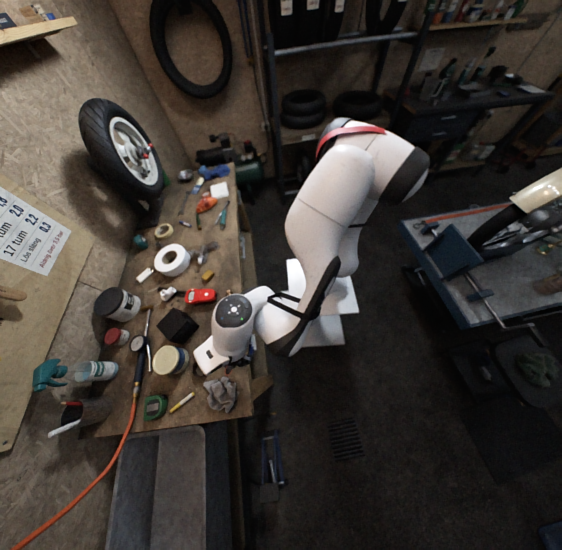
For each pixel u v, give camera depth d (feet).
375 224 6.430
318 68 4.926
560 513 2.786
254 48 4.385
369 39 3.636
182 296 2.495
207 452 2.097
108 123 2.045
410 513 3.043
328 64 4.877
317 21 3.225
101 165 2.037
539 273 2.676
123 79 3.549
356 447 3.880
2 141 1.601
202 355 1.276
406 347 4.433
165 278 2.688
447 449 3.417
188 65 4.441
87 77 2.678
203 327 2.269
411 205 6.728
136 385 1.938
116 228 2.873
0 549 1.137
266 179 7.888
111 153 2.025
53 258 1.874
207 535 1.729
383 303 5.036
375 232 6.257
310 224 0.917
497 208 3.390
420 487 3.198
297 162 6.862
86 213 2.392
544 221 2.022
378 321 4.815
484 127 7.129
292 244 1.017
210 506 1.897
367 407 3.926
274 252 6.240
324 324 4.885
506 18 4.056
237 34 4.124
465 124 5.210
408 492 3.184
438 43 4.734
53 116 2.108
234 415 1.786
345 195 0.837
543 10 4.304
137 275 2.770
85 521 1.663
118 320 2.339
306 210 0.910
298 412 4.014
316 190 0.869
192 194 3.635
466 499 3.039
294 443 3.743
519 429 3.408
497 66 5.052
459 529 2.868
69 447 1.701
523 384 2.733
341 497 3.254
